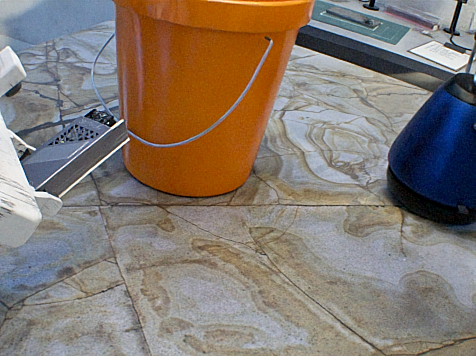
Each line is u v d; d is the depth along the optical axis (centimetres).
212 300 63.1
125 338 56.6
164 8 62.3
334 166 92.4
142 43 67.3
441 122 77.6
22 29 300.6
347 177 90.1
